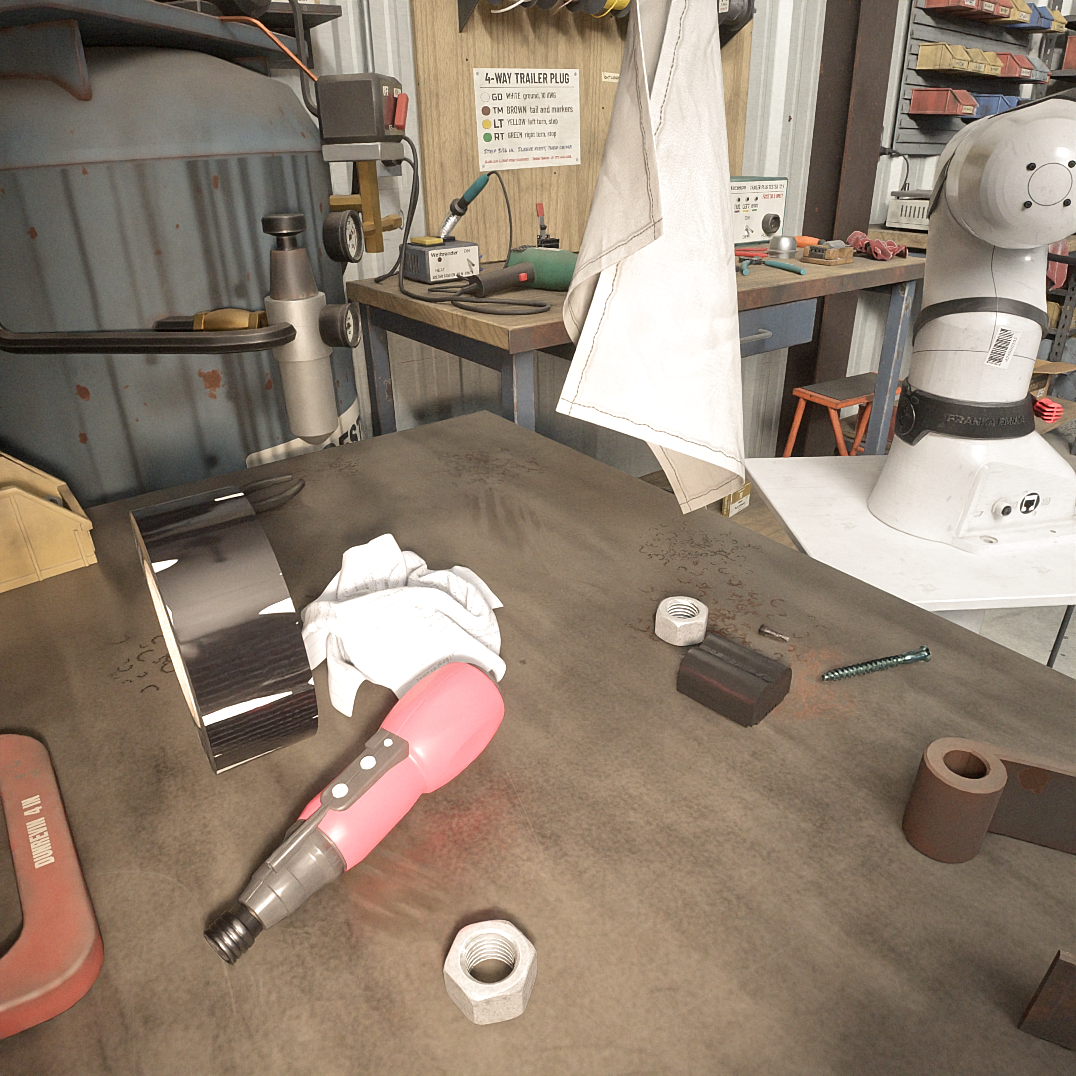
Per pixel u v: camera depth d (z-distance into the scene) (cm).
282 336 71.4
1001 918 29.1
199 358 81.3
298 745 39.2
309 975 27.9
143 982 27.6
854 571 69.1
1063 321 299.2
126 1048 25.3
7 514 52.3
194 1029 26.0
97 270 73.6
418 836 33.8
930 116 250.2
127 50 75.9
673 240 43.3
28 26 66.4
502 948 27.7
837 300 231.8
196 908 30.5
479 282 129.4
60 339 71.8
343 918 30.1
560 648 46.4
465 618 43.4
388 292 139.7
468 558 56.8
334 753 38.7
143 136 70.9
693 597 51.3
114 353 72.0
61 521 54.8
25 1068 24.5
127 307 75.9
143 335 70.5
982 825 30.5
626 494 66.5
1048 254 71.9
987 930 28.7
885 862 31.8
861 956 28.0
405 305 134.6
